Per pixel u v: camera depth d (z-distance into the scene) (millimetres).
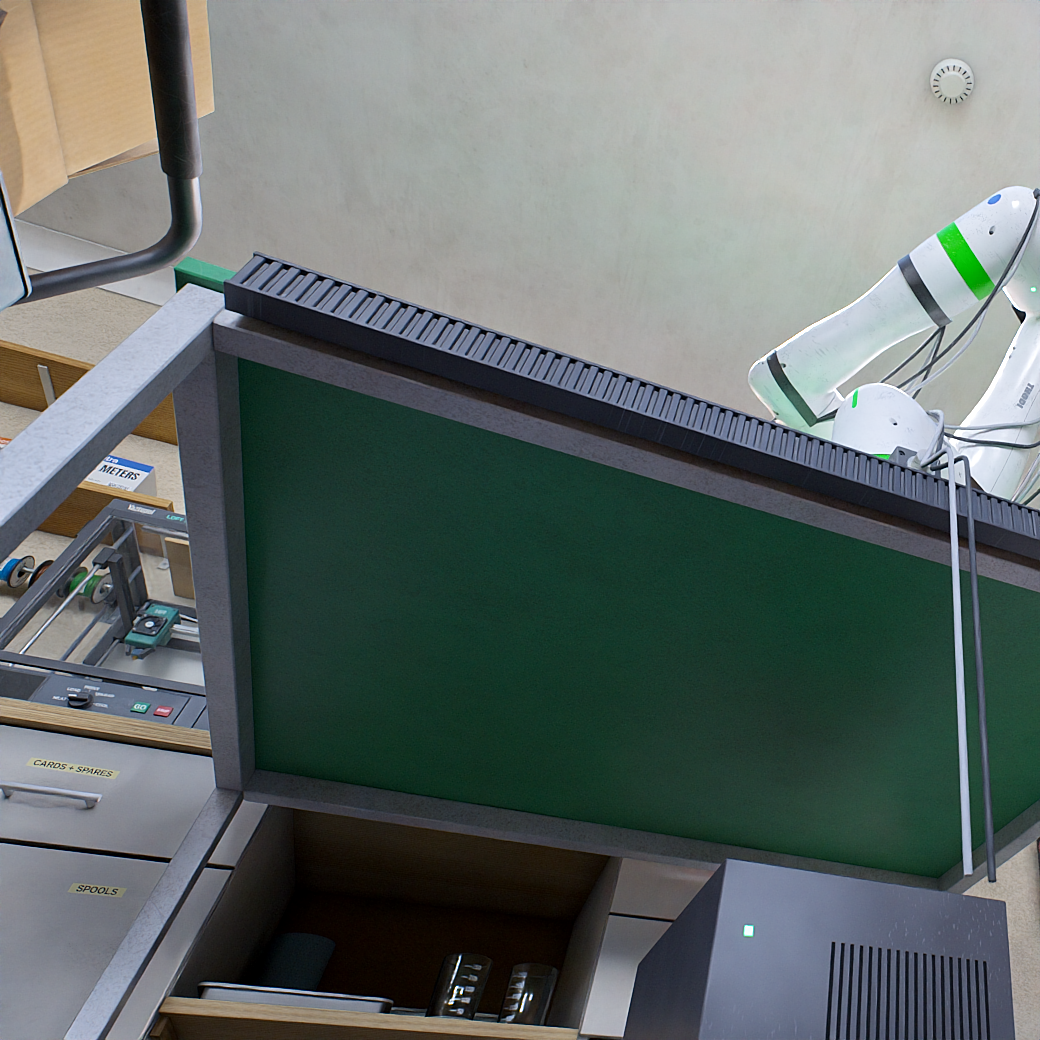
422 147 2287
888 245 2528
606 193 2391
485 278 2564
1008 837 1415
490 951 1801
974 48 2156
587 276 2570
